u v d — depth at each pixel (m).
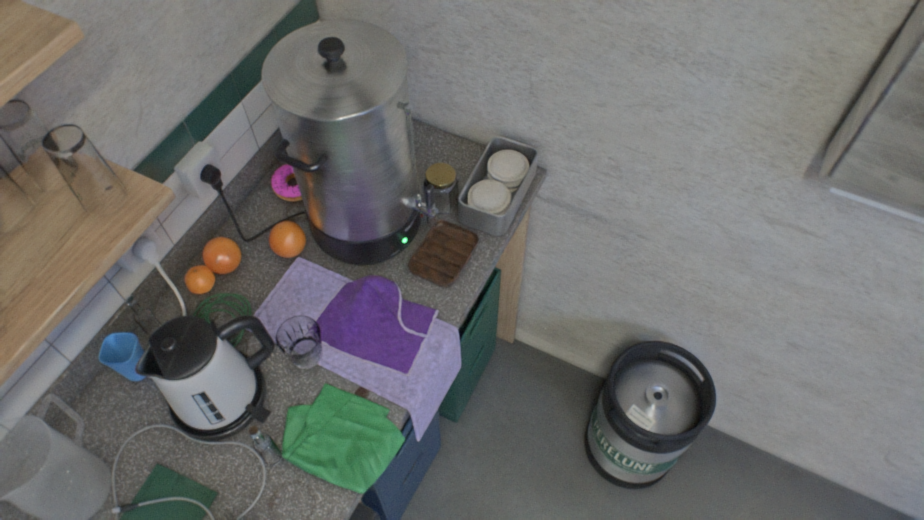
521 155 1.591
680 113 1.335
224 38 1.359
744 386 1.961
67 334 1.277
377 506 1.853
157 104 1.267
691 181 1.457
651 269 1.752
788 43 1.124
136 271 1.380
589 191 1.635
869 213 1.304
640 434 1.767
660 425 1.838
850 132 1.070
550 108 1.488
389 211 1.370
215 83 1.386
